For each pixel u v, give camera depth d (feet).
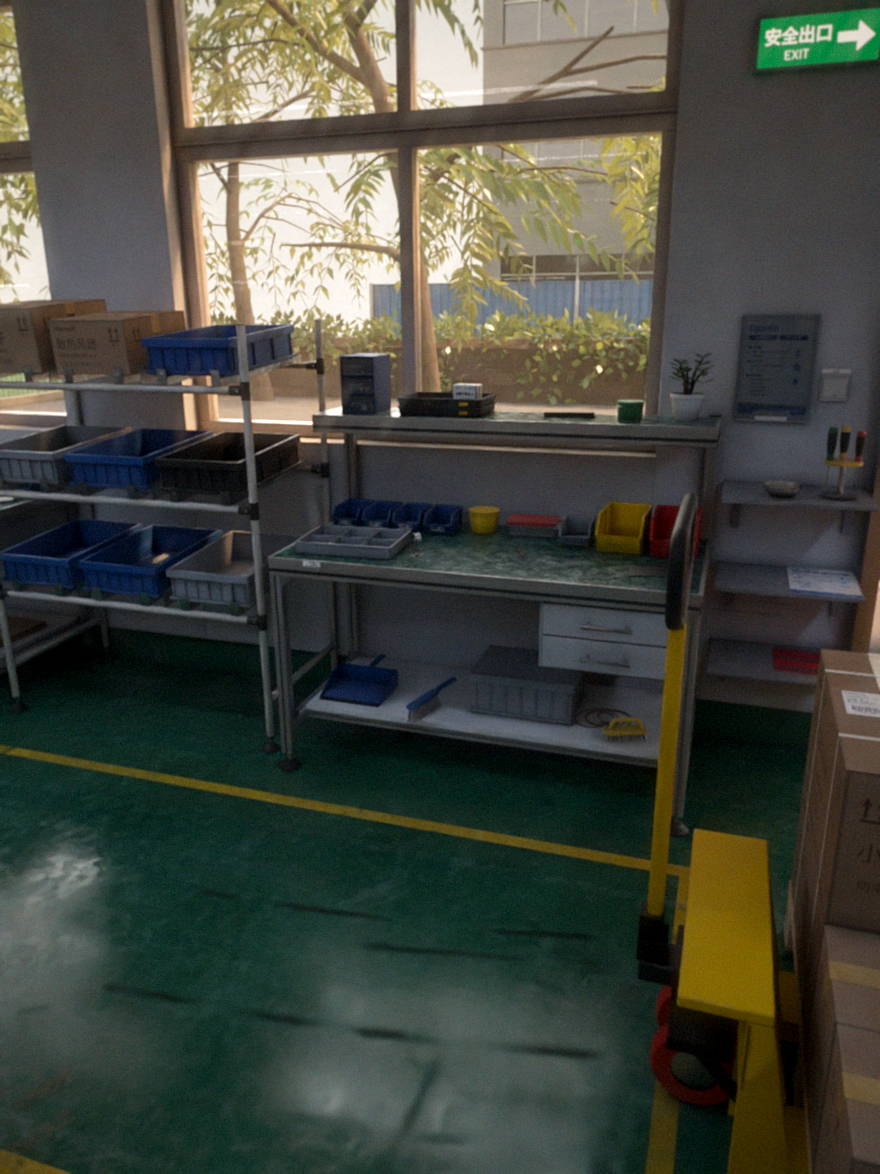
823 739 6.279
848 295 9.131
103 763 10.492
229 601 10.335
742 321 9.475
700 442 9.032
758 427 9.772
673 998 5.878
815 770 6.537
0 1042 6.550
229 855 8.732
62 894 8.181
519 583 8.763
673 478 10.219
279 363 10.694
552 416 9.879
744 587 9.380
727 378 9.726
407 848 8.816
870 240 8.930
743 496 9.220
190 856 8.722
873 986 4.942
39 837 9.056
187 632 13.059
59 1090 6.147
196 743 10.948
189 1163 5.617
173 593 10.554
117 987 7.061
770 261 9.265
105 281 11.793
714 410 9.865
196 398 12.220
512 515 10.569
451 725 9.936
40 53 11.143
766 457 9.837
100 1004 6.895
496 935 7.601
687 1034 5.590
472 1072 6.258
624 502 10.143
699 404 9.379
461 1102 6.025
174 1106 6.016
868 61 8.450
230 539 11.677
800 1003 6.219
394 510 10.594
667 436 9.119
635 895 8.092
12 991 7.034
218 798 9.734
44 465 10.589
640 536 9.408
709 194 9.262
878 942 5.279
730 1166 5.303
